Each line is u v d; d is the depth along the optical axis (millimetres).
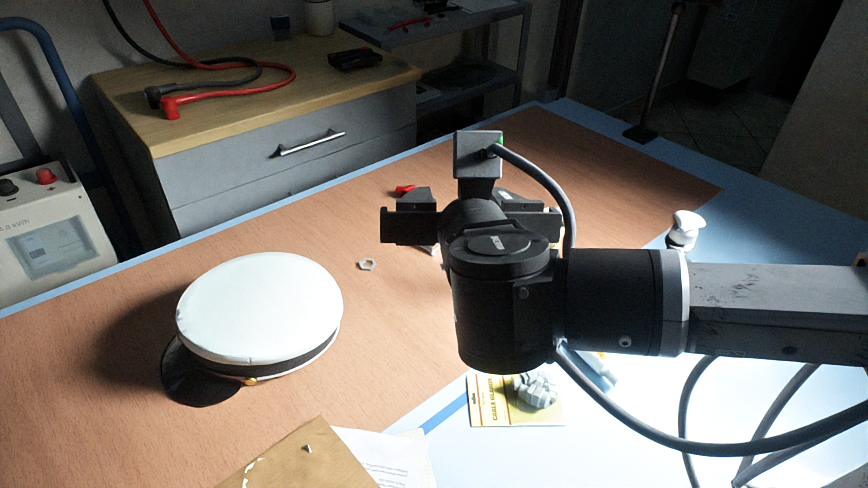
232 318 688
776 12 2944
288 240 947
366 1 1642
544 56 2319
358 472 614
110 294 838
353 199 1048
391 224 427
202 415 674
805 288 255
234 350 650
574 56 2457
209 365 682
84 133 1254
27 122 1249
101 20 1238
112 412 676
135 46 1232
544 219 433
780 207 1044
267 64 1307
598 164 1162
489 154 370
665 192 1079
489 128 1287
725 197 1069
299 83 1239
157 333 777
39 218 1122
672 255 272
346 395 699
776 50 4010
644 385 717
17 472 616
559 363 316
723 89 3029
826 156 1382
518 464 629
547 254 290
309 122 1217
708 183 1106
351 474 613
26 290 1180
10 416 671
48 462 625
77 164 1362
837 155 1362
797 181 1460
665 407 692
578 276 275
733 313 254
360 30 1537
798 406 696
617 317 266
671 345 264
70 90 1193
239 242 941
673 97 3234
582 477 618
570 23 1287
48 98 1251
